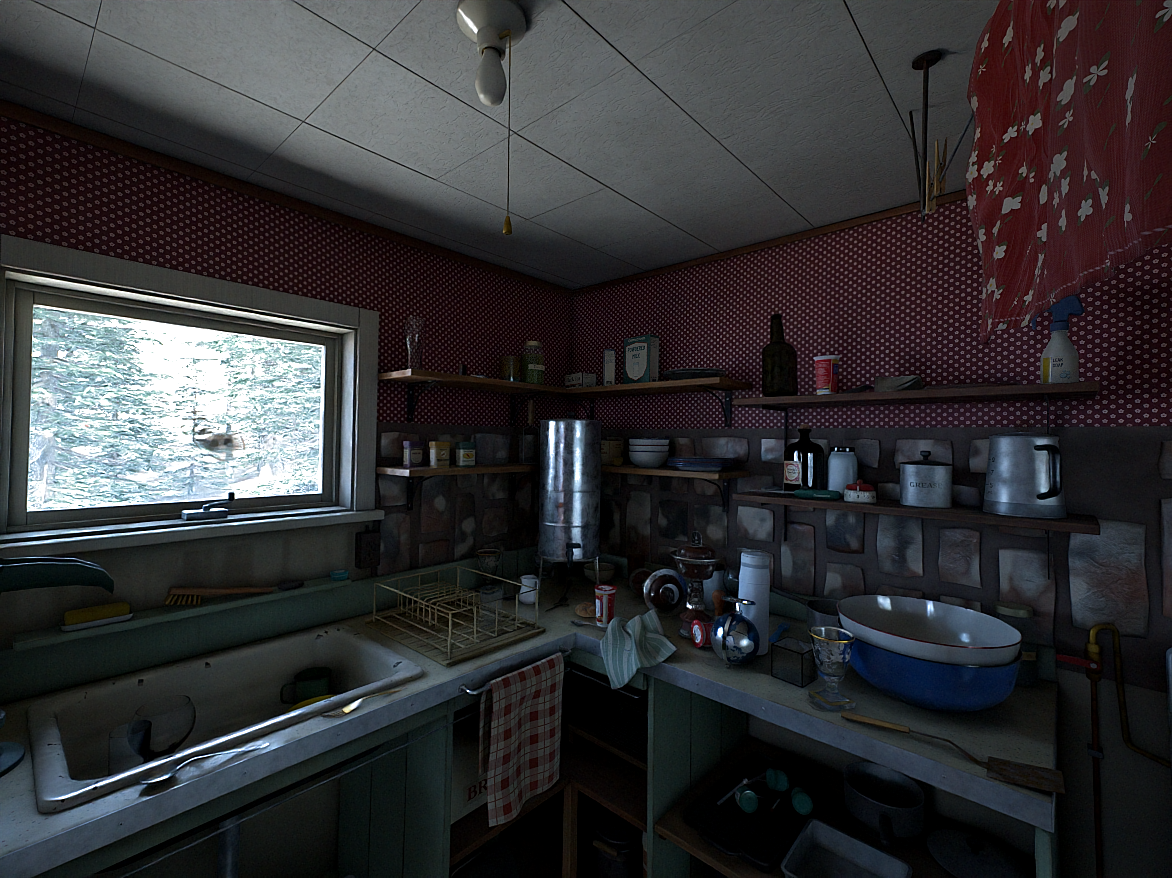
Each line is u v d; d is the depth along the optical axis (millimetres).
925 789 1457
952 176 1353
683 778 1472
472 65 973
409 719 1162
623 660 1378
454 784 1376
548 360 2276
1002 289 451
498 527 2059
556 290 2296
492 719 1222
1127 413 1216
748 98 1053
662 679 1319
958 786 917
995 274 463
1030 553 1312
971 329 1407
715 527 1877
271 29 903
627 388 1872
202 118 1158
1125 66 277
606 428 2242
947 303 1444
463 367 1849
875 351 1557
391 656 1308
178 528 1311
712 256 1910
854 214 1573
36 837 746
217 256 1390
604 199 1491
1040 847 865
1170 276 1180
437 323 1871
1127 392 1217
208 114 1143
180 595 1281
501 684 1252
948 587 1425
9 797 827
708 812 1389
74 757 1099
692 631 1452
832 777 1568
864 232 1586
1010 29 436
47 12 888
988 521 1191
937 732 1034
